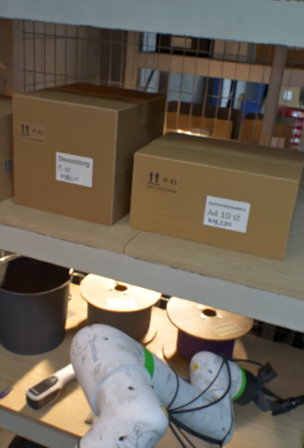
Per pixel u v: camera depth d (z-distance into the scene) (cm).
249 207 114.9
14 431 154.7
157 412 81.0
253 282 107.7
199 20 94.0
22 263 188.4
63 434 146.6
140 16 97.9
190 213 120.4
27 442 192.4
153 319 200.6
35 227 124.9
